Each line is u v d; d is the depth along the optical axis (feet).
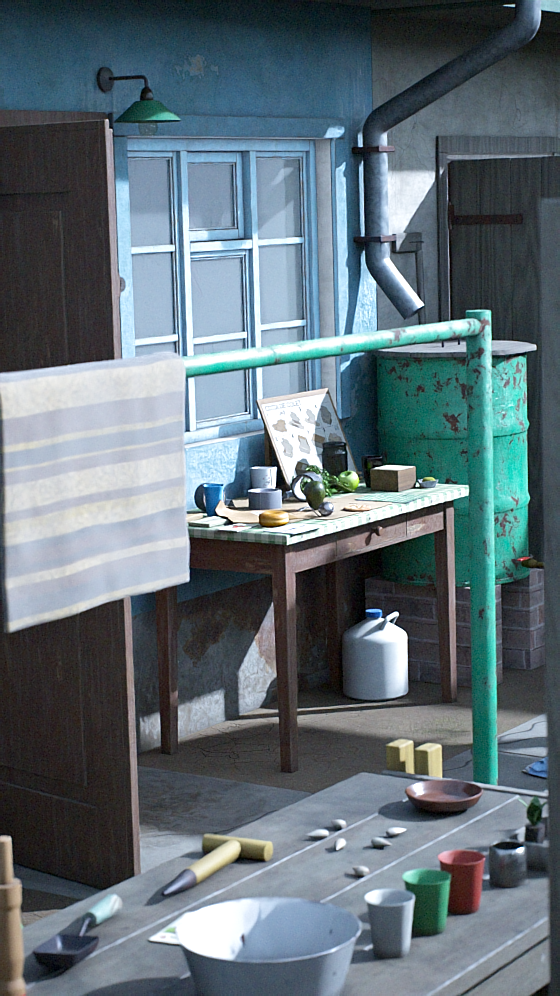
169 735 22.313
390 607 25.448
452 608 24.127
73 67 20.940
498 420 24.762
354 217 25.422
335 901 10.198
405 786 12.127
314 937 9.226
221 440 23.450
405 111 24.899
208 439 23.502
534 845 10.564
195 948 9.089
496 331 27.925
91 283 17.166
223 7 22.984
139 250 22.390
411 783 12.184
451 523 24.002
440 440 24.680
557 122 30.821
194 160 23.178
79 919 10.049
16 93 20.263
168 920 9.998
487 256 27.880
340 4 24.915
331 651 25.036
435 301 28.153
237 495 23.695
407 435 24.843
